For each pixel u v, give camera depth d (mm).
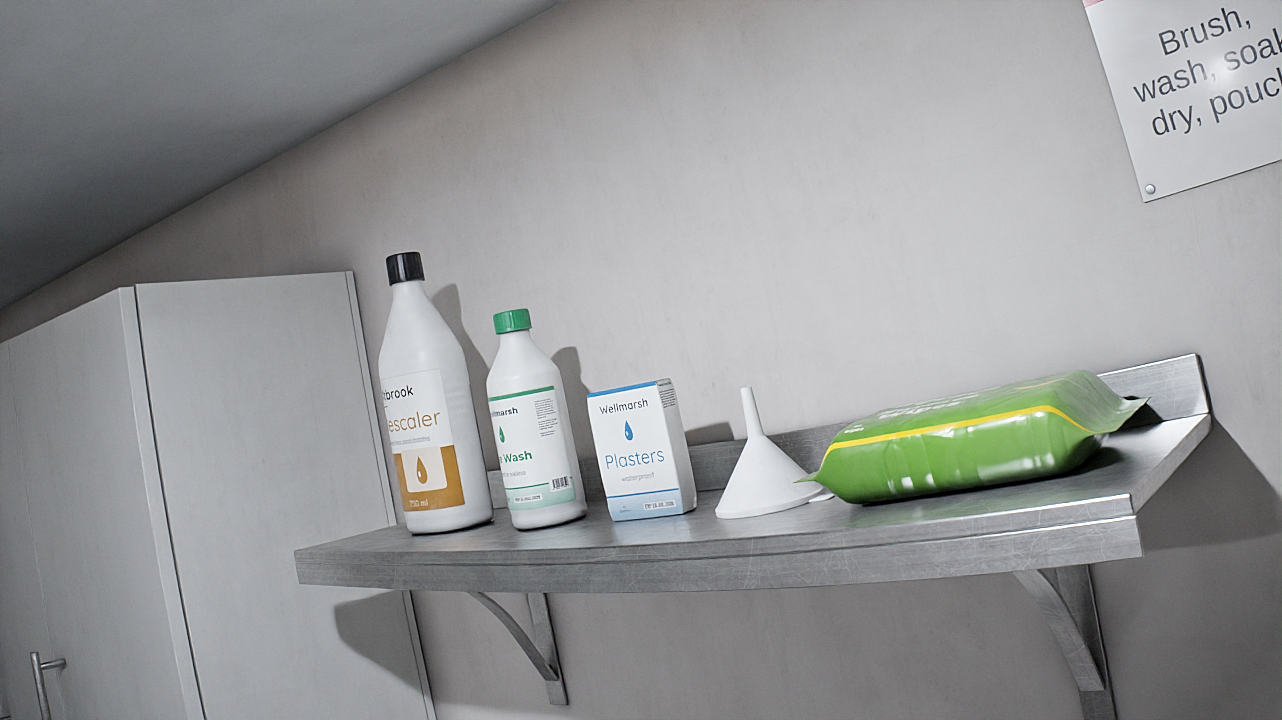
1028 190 731
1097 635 660
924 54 794
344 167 1300
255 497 1085
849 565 588
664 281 953
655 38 975
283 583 1071
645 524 780
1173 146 660
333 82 1155
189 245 1582
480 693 1092
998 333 739
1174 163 659
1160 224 664
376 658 1115
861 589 796
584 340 1014
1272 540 592
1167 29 667
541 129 1069
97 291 1839
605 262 1002
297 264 1365
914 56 799
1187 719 613
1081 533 498
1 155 1153
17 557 1307
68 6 817
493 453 1094
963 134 768
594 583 721
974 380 749
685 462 811
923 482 609
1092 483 531
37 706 1274
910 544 563
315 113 1254
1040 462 564
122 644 1053
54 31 858
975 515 539
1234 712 592
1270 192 615
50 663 1169
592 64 1026
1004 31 750
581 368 1015
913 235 791
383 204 1241
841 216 835
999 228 744
